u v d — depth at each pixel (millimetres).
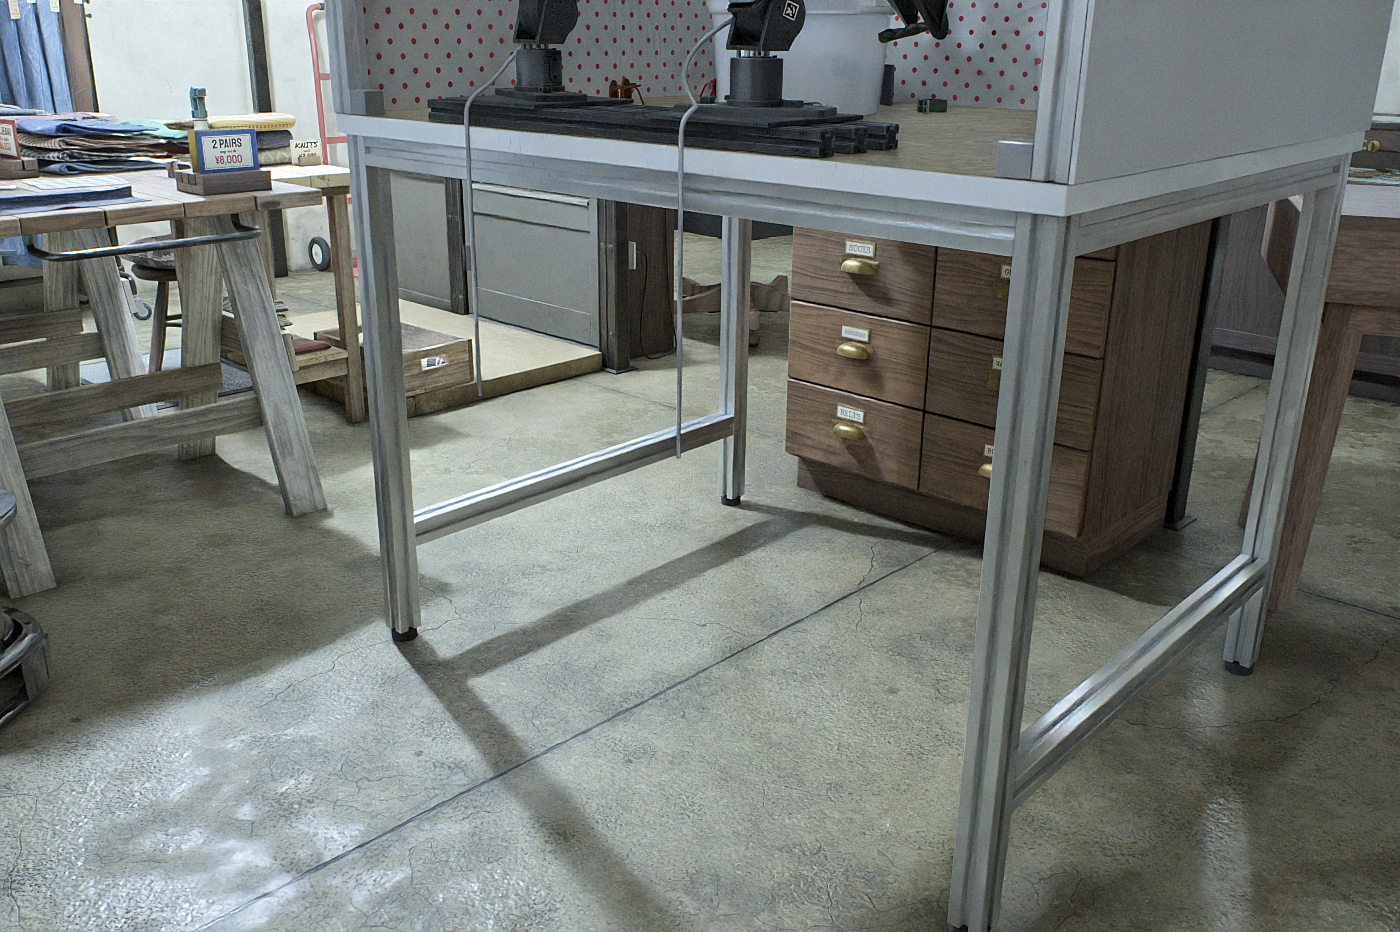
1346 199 2345
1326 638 2308
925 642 2274
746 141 1448
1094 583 2524
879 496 2863
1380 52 1825
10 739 1935
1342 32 1674
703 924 1558
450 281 4484
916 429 2679
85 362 4026
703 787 1836
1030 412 1286
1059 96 1182
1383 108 3966
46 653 2059
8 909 1569
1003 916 1578
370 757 1900
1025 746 1547
